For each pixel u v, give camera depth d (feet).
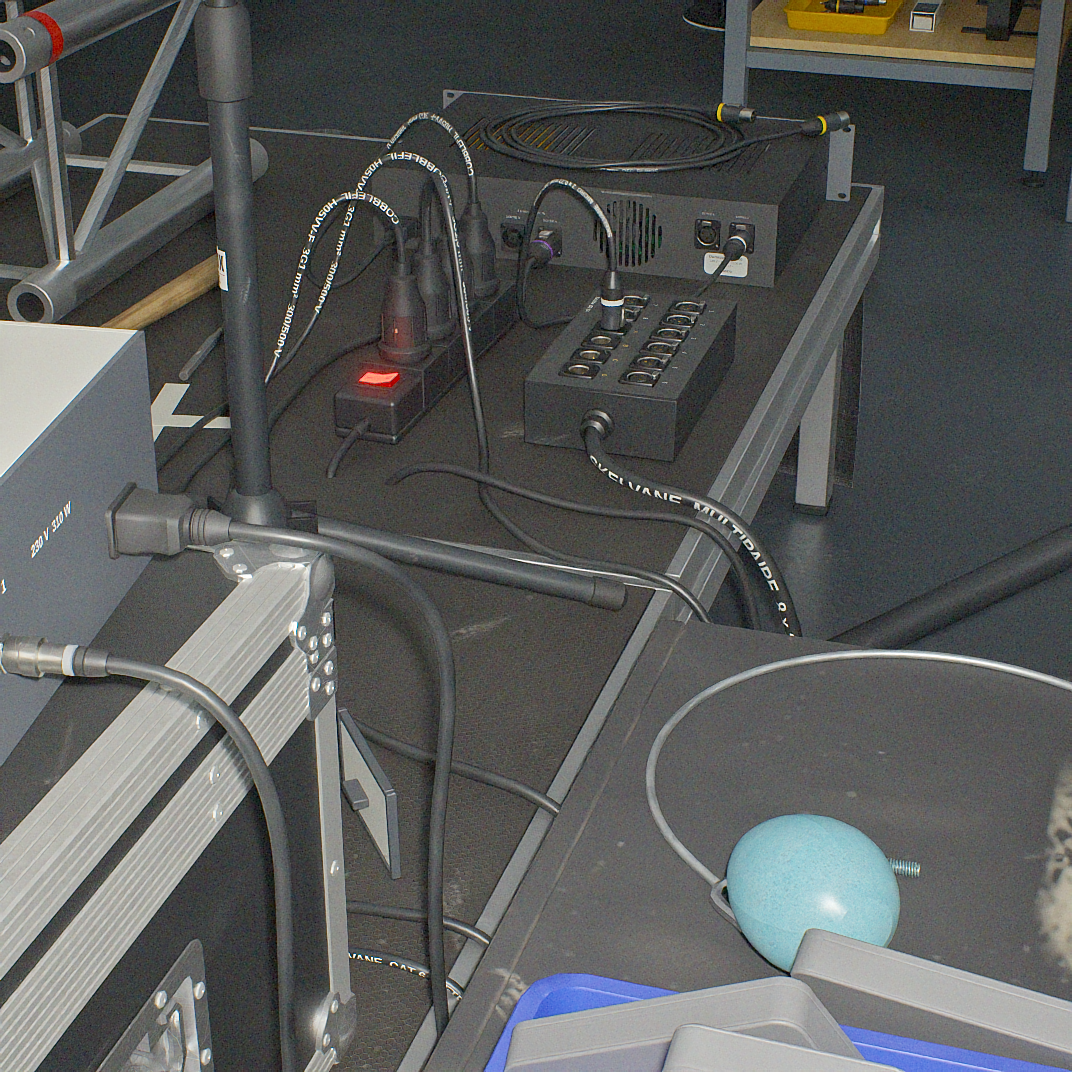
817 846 2.456
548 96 13.718
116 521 2.739
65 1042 2.488
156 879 2.668
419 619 4.825
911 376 9.482
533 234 6.960
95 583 2.715
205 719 2.731
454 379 6.023
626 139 7.306
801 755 3.012
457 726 4.415
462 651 4.695
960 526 8.134
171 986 2.749
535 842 4.044
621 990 2.295
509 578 4.753
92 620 2.715
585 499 5.388
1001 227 11.358
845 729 3.075
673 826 2.854
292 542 2.749
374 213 7.104
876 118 13.269
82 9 6.325
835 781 2.953
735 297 6.707
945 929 2.652
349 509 5.335
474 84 13.985
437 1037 3.342
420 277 5.910
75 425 2.598
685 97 13.703
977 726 3.082
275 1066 3.195
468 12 15.852
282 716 3.008
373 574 5.021
